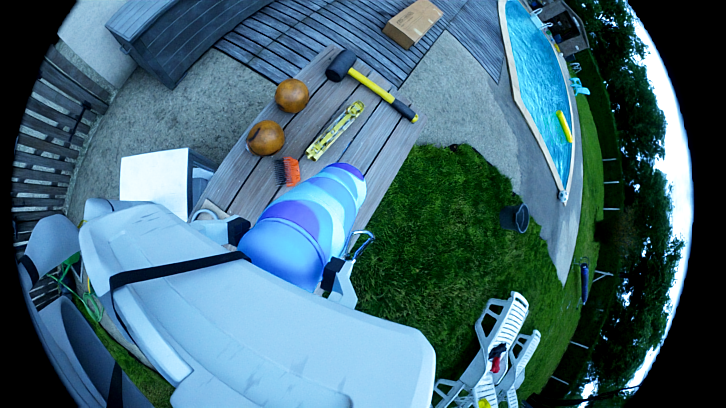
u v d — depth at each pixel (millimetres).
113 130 743
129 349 700
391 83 1403
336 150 535
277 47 1134
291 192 168
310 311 72
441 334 1593
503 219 1746
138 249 67
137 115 824
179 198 562
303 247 125
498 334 1473
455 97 1628
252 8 964
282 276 115
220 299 63
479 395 1195
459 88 1655
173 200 553
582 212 3492
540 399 3265
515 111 2022
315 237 138
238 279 77
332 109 531
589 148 4676
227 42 1013
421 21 1362
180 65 822
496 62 1954
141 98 822
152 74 778
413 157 1446
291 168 488
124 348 673
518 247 1938
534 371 3053
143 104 835
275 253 114
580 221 3380
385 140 580
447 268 1580
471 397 1450
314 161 509
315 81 515
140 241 69
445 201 1522
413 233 1464
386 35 1401
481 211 1692
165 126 919
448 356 1613
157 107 884
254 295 72
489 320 1842
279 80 1151
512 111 1991
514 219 1593
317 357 54
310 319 69
